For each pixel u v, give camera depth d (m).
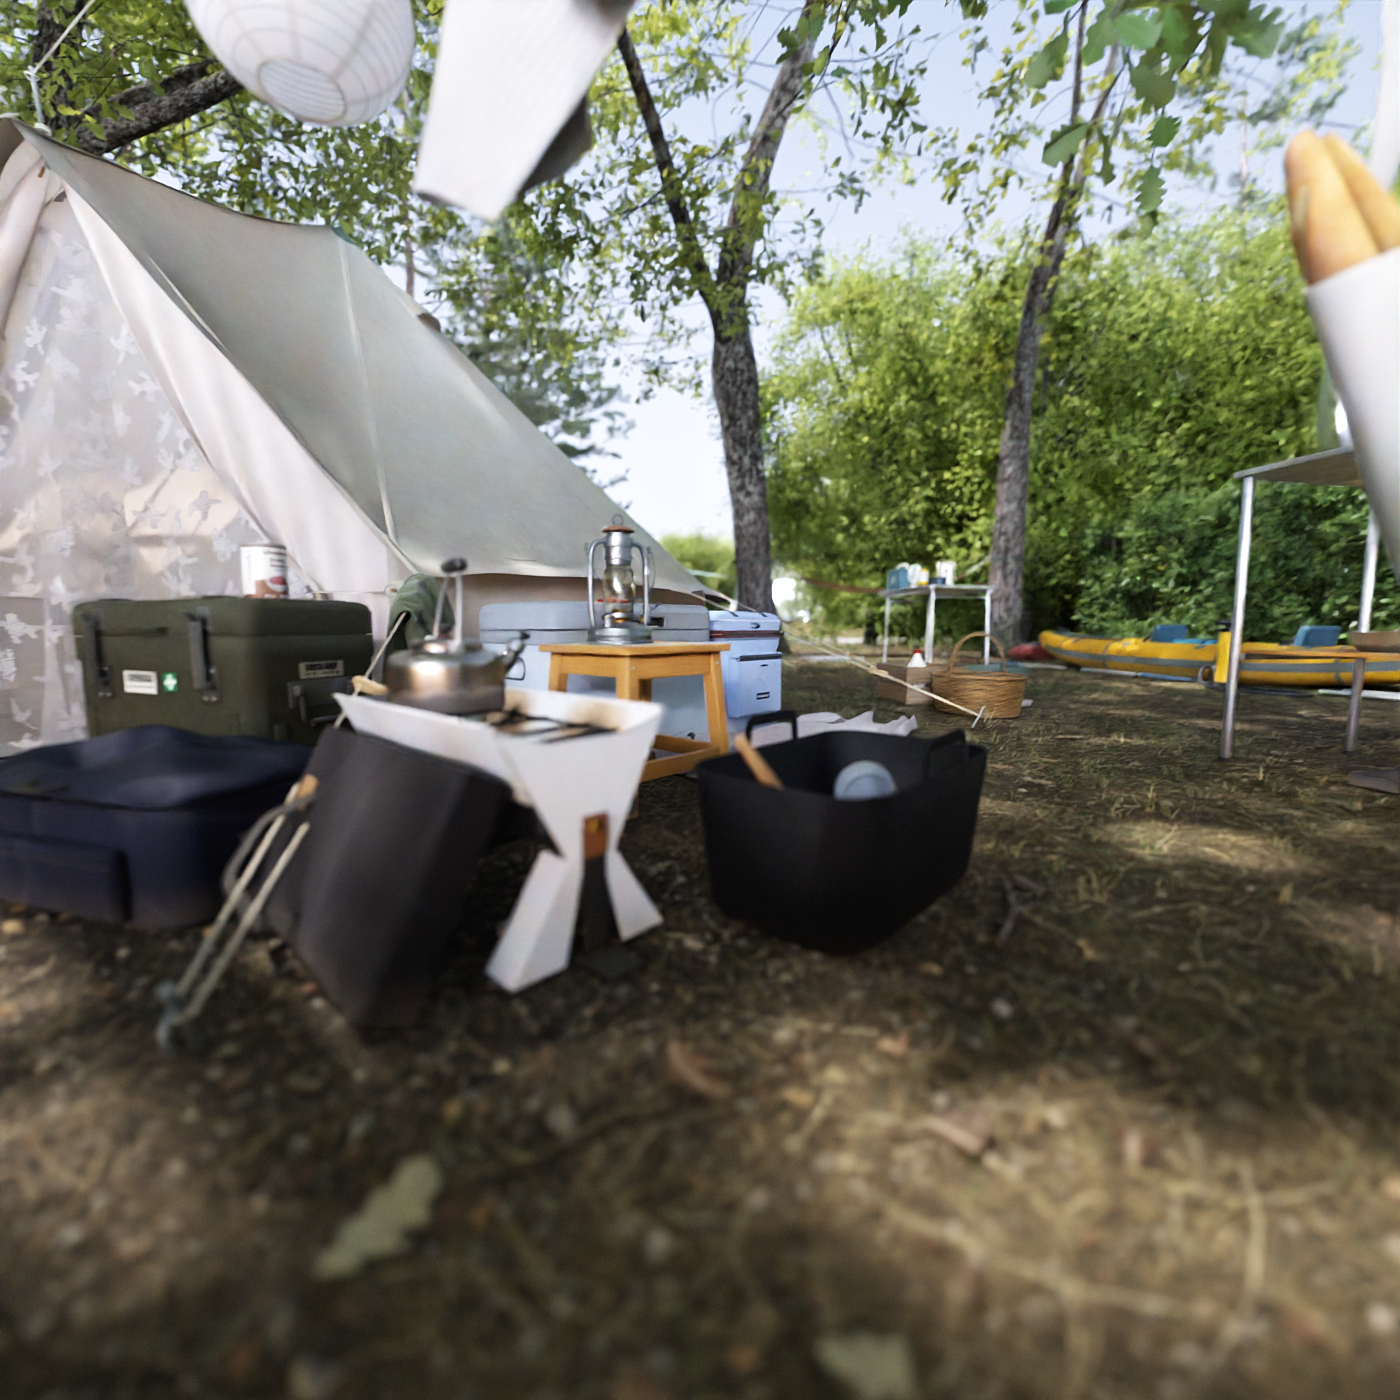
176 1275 0.346
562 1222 0.385
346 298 2.786
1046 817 1.211
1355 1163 0.408
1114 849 1.034
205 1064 0.519
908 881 0.732
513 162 0.581
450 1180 0.408
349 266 3.058
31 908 0.805
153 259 1.602
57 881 0.738
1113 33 1.085
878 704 3.004
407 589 1.519
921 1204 0.395
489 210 0.587
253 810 0.818
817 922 0.686
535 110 0.579
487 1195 0.396
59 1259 0.351
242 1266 0.352
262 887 0.752
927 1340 0.316
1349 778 1.424
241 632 1.057
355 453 1.942
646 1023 0.584
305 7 0.766
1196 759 1.742
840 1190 0.407
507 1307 0.334
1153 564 6.084
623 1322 0.321
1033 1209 0.390
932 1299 0.337
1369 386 0.631
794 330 10.403
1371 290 0.604
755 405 7.721
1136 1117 0.464
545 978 0.645
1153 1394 0.289
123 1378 0.294
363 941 0.560
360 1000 0.528
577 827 0.664
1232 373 7.927
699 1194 0.401
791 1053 0.530
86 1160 0.418
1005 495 7.518
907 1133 0.454
